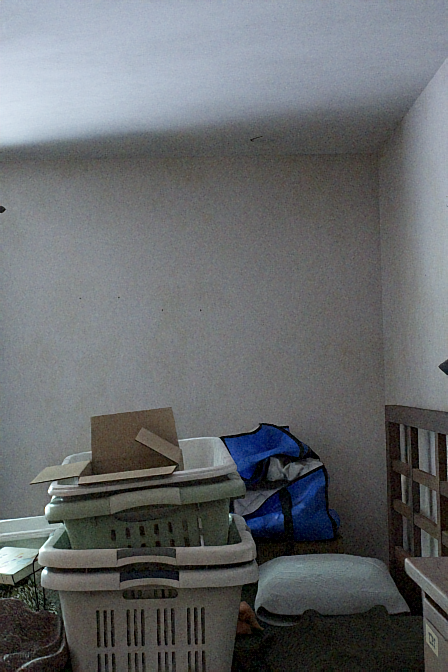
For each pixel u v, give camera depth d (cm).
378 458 501.7
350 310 503.9
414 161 417.5
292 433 501.8
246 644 343.7
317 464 466.9
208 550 281.2
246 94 397.2
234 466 293.1
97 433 327.1
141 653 285.6
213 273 504.1
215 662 286.7
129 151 490.8
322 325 503.6
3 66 354.9
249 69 365.2
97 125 439.6
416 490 399.9
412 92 400.1
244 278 504.1
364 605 369.0
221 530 292.5
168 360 502.6
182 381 502.3
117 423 327.3
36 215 504.5
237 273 504.1
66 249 504.0
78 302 503.2
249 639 351.0
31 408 501.4
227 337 503.1
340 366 503.0
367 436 502.0
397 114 433.3
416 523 394.4
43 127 440.8
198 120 435.3
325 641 281.7
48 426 501.2
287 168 506.0
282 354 503.0
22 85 378.1
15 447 500.8
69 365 502.2
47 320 502.8
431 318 392.4
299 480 457.1
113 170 505.4
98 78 371.6
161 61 353.6
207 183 505.5
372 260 504.8
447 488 340.4
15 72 362.1
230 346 503.0
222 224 504.9
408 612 367.4
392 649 271.4
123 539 289.4
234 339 503.1
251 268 504.3
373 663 265.3
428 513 406.6
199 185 505.4
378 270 504.6
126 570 290.4
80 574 280.2
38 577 342.8
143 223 504.7
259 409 502.1
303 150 497.7
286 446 463.6
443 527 351.2
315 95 401.0
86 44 333.9
